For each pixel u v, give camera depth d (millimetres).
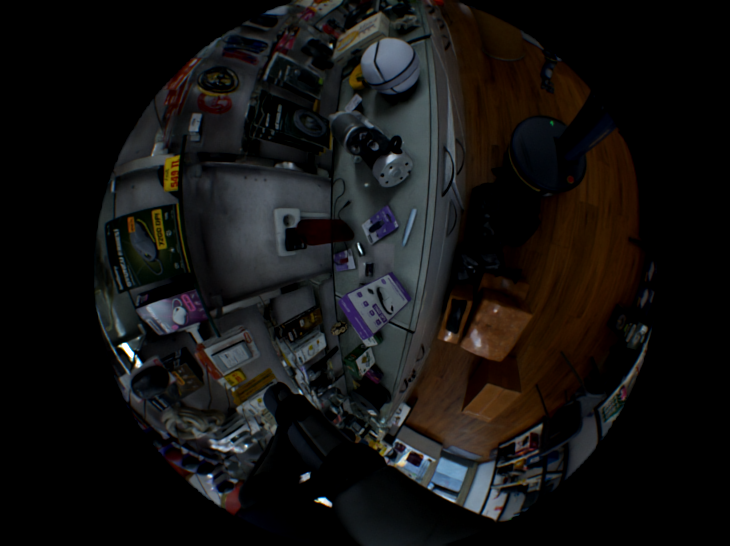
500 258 727
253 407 263
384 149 253
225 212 268
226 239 288
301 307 553
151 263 85
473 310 900
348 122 200
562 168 364
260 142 272
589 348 452
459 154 495
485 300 770
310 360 640
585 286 506
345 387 985
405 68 157
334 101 383
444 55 210
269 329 427
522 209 586
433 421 1803
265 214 364
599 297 414
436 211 338
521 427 859
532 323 835
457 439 1560
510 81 367
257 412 270
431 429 1891
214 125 151
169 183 88
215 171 210
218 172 218
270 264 417
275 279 441
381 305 319
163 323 122
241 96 158
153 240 83
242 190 287
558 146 324
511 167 645
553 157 377
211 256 262
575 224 503
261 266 392
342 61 256
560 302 664
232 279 322
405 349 483
